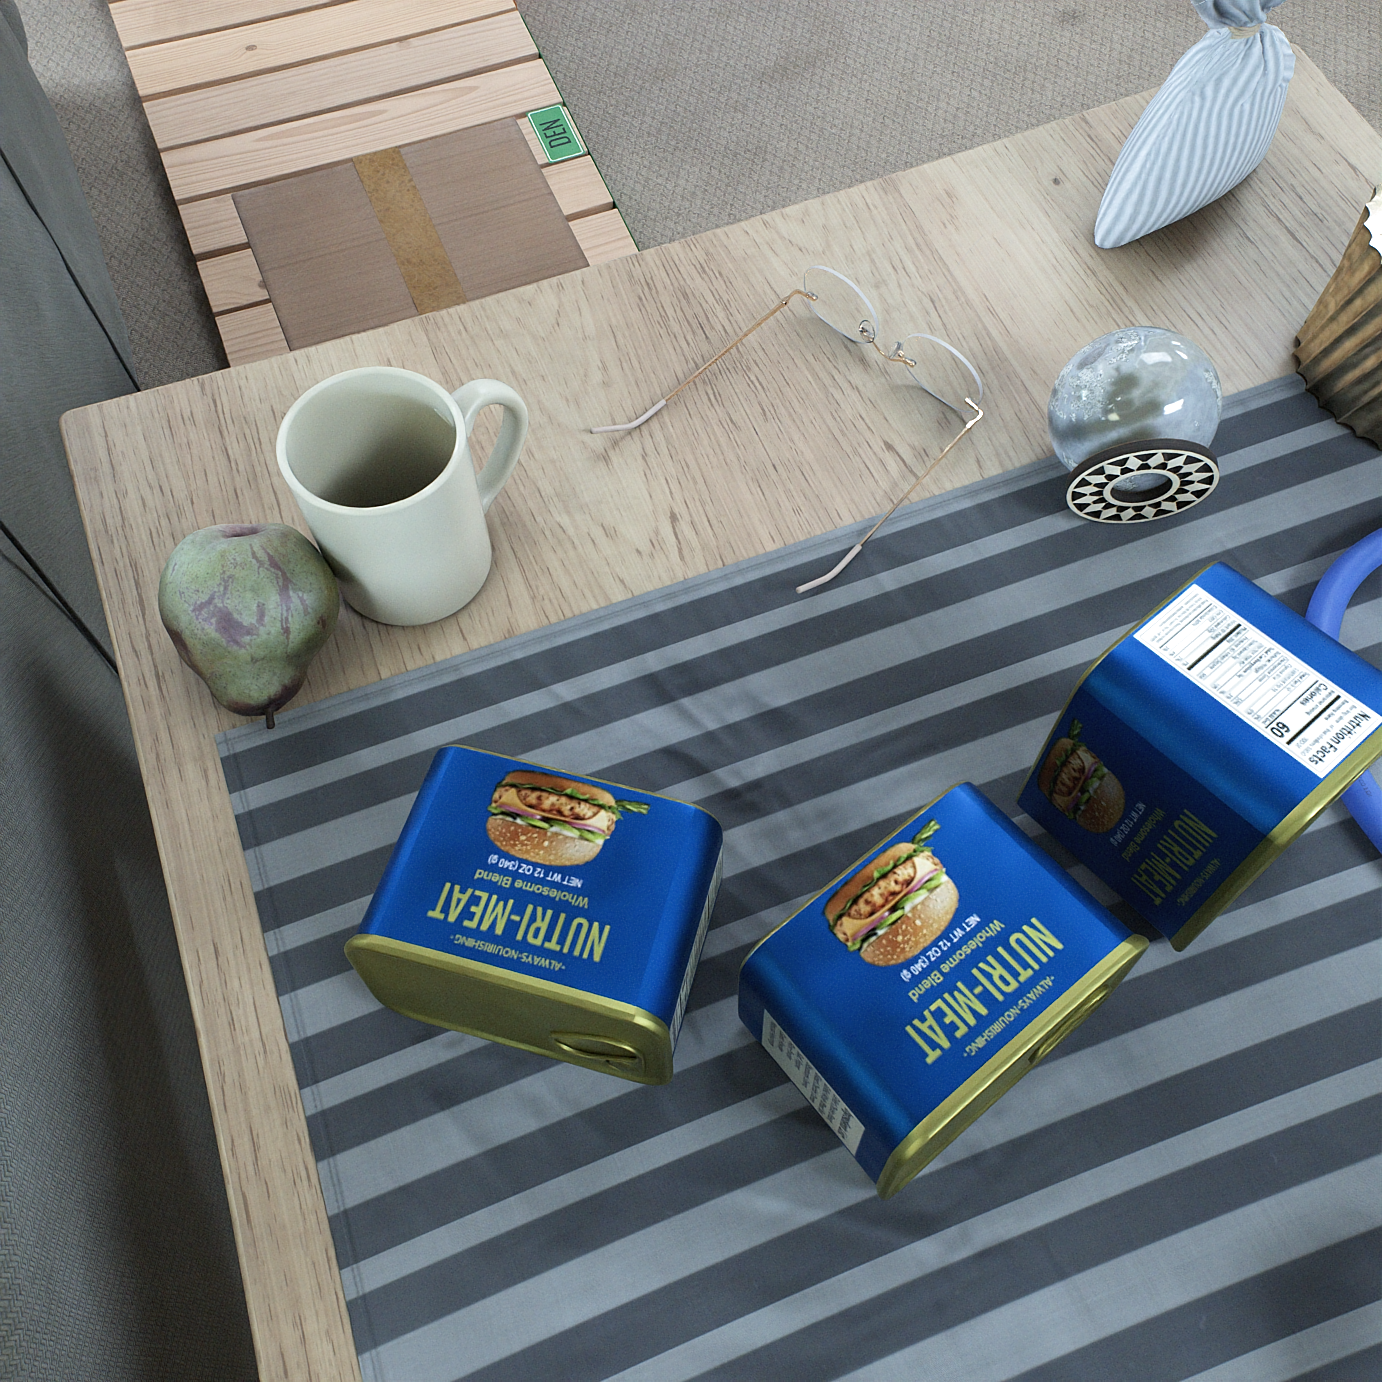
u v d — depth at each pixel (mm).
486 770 525
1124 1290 515
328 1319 517
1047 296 750
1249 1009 562
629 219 1839
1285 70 718
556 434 713
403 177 1424
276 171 1835
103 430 719
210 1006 573
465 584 647
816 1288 516
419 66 1927
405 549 600
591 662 646
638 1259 522
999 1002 477
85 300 1386
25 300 1137
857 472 697
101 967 708
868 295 754
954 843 507
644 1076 545
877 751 620
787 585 664
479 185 1418
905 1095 464
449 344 744
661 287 760
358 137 1864
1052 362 728
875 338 739
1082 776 535
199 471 706
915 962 485
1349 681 494
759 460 702
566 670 644
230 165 1841
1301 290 745
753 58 1980
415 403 623
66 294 1314
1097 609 654
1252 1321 510
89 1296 587
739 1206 530
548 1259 523
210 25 1968
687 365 733
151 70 1926
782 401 720
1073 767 536
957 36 1988
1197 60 709
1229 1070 551
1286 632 505
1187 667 496
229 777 622
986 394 719
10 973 592
